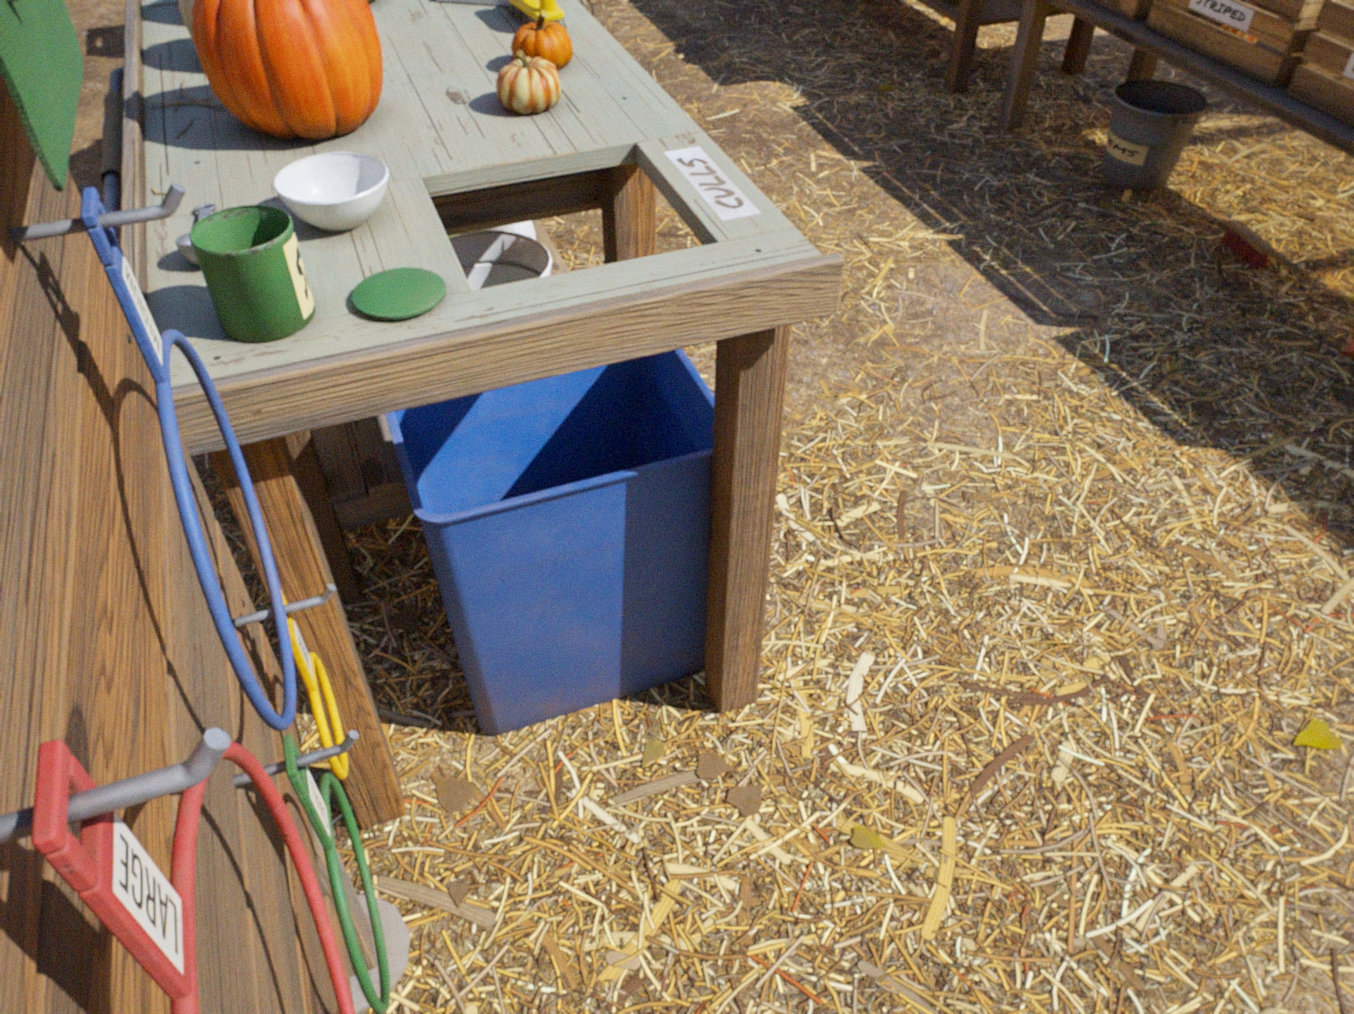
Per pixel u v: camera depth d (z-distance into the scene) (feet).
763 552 4.853
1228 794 5.280
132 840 1.081
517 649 5.089
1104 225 9.654
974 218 9.754
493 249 6.447
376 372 3.281
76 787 0.988
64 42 1.775
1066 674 5.838
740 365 4.042
